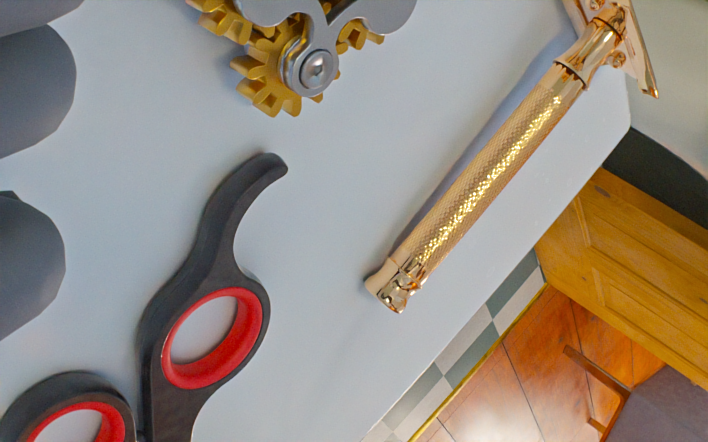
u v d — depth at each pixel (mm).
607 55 196
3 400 140
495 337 2304
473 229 226
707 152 1054
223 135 148
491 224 232
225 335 176
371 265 201
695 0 1125
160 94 134
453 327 247
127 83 128
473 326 2168
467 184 195
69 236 134
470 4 177
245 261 169
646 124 1148
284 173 154
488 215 228
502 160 194
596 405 3466
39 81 62
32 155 122
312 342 200
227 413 190
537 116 194
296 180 167
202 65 137
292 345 195
